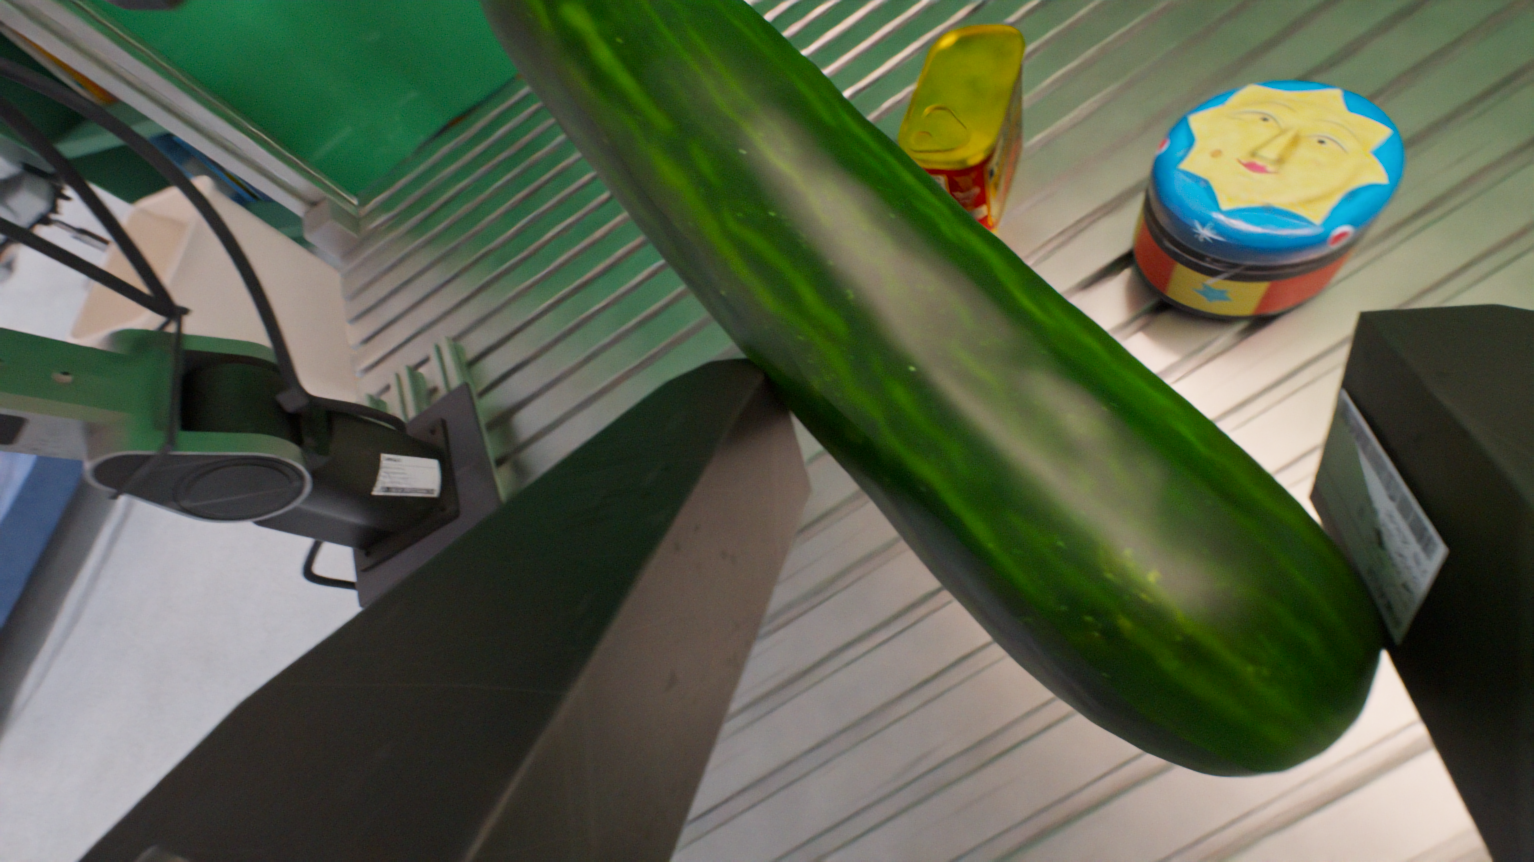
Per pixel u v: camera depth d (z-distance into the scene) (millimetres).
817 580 373
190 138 577
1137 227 362
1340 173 284
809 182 79
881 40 533
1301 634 56
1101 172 410
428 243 634
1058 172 421
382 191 701
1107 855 283
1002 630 66
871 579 363
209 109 568
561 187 595
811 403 77
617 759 53
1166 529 59
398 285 627
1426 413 52
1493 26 373
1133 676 58
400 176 700
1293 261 297
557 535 65
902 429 68
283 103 622
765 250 78
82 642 1751
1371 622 58
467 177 655
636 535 62
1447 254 326
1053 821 303
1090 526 60
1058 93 445
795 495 93
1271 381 331
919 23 517
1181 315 359
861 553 371
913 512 70
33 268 2872
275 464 346
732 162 80
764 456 83
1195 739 58
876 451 71
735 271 81
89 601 1810
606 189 572
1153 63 431
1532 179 325
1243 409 342
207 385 352
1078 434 64
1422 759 260
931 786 326
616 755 53
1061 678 63
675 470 69
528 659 52
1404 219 340
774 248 77
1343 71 381
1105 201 402
